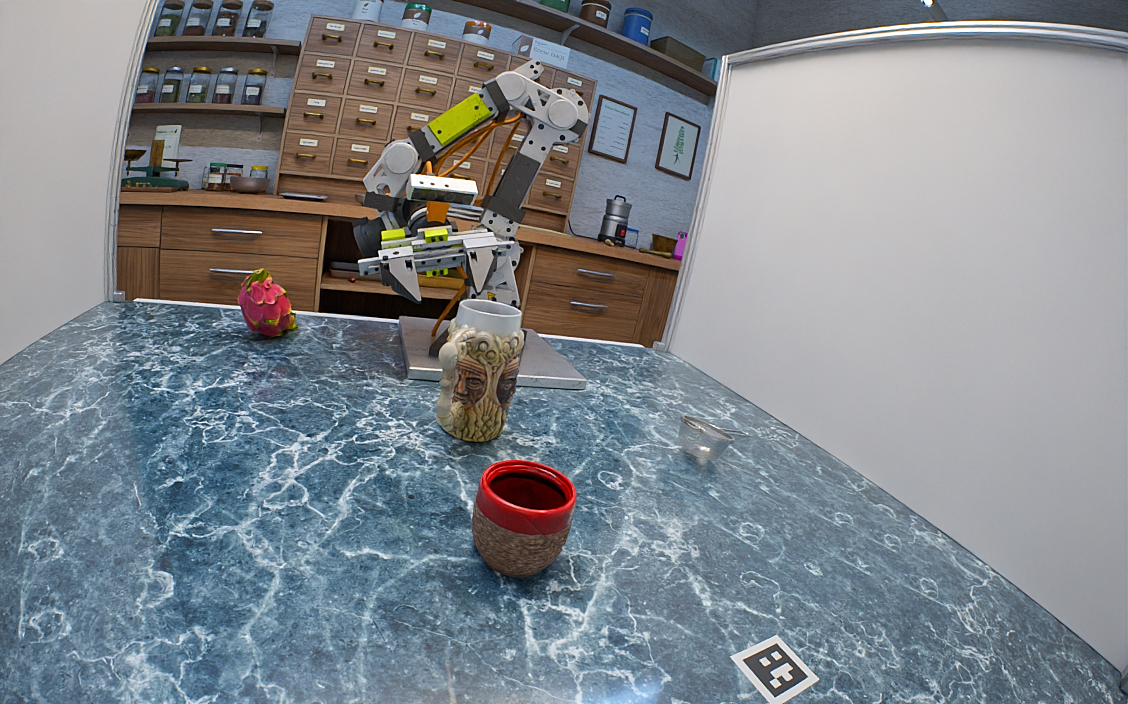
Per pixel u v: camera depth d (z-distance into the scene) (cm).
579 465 46.9
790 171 71.4
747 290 81.6
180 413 37.0
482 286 55.5
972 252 41.1
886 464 52.3
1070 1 57.0
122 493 24.5
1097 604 18.4
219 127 156.8
